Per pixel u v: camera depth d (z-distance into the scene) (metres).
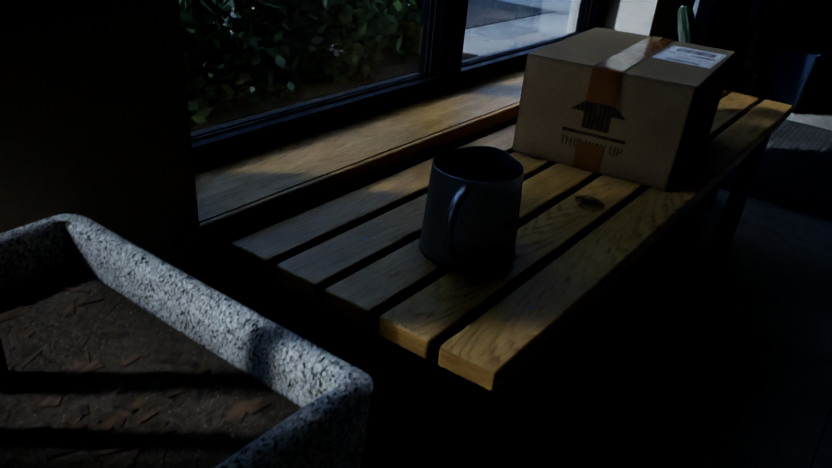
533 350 0.763
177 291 0.517
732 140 1.412
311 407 0.408
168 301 0.529
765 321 1.568
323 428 0.402
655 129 1.107
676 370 1.386
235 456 0.370
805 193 2.276
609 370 1.373
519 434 0.900
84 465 0.407
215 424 0.446
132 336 0.522
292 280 0.841
